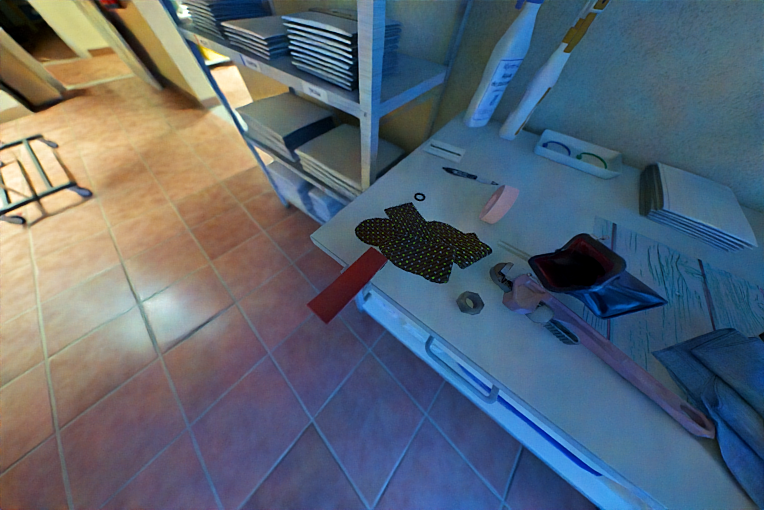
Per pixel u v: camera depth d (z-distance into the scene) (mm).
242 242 1254
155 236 1238
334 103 418
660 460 176
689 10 311
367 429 792
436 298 248
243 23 497
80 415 766
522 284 243
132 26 1881
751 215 379
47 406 771
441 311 239
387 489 707
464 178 393
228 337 946
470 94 567
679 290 275
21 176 1460
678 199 343
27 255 1115
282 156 854
